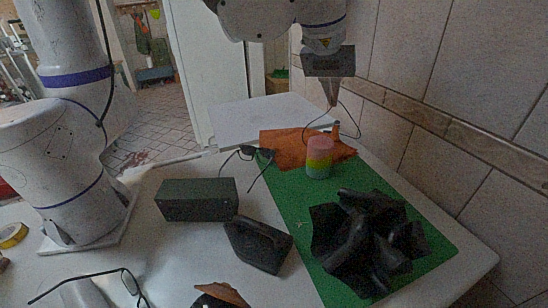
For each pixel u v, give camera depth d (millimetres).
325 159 524
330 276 348
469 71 364
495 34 307
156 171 618
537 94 276
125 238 421
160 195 421
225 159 658
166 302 317
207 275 359
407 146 562
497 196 364
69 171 340
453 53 383
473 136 389
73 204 358
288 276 357
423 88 471
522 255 334
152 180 583
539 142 286
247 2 220
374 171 577
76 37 355
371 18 553
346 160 625
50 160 309
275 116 902
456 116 413
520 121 306
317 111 933
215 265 376
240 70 1964
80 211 371
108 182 437
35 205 328
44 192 318
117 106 473
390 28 507
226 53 1830
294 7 227
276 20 233
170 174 604
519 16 270
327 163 536
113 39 3592
